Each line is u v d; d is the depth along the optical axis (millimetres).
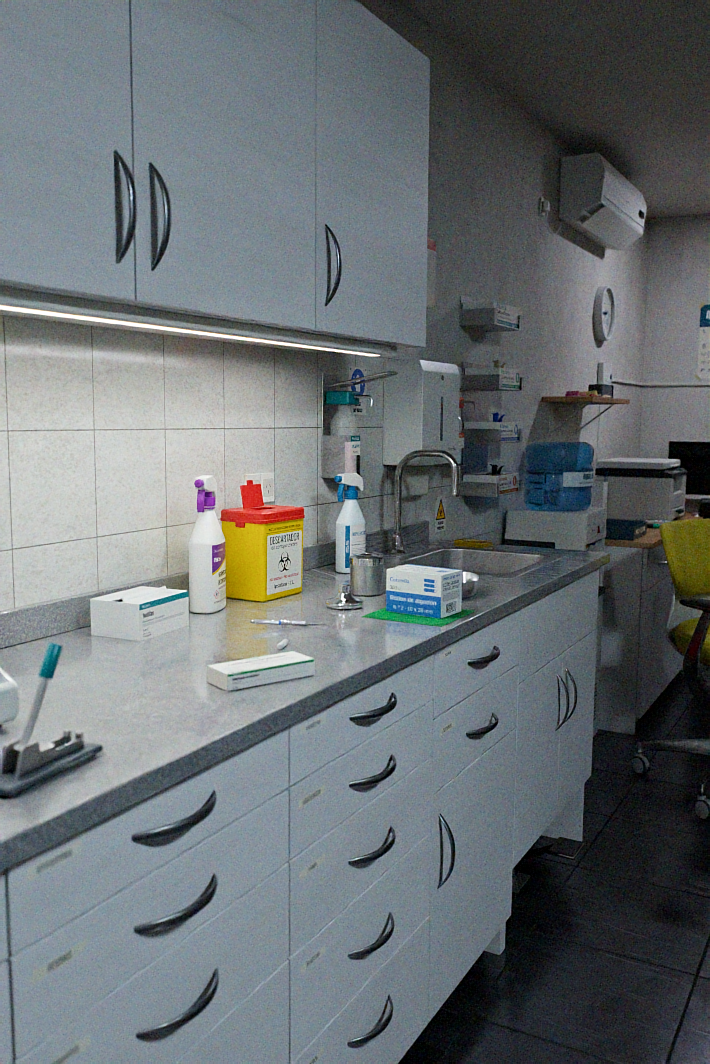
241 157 1573
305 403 2399
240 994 1282
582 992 2150
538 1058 1926
